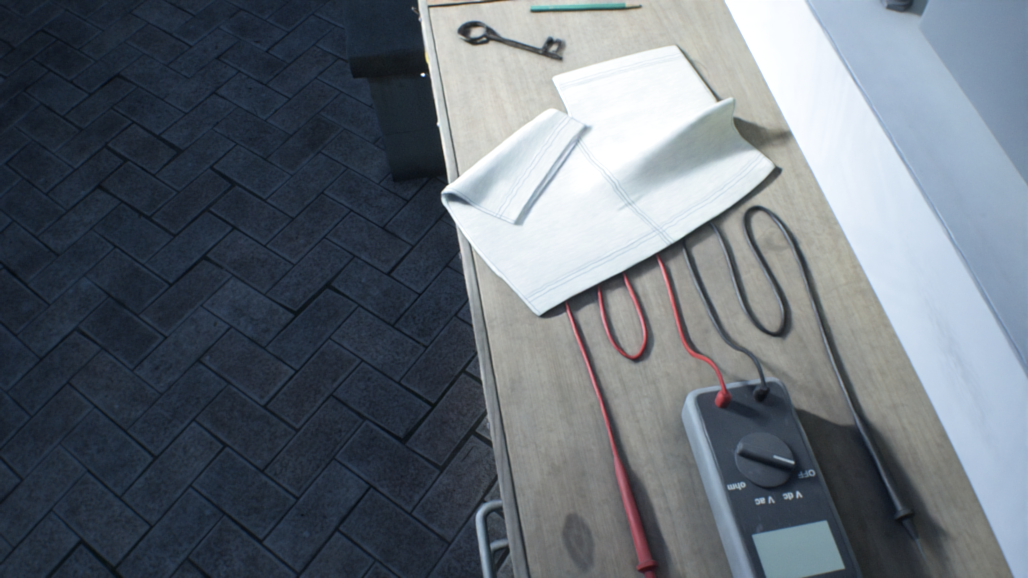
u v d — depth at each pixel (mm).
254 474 1545
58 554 1463
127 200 1948
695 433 625
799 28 614
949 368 492
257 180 1972
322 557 1454
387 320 1738
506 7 975
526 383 686
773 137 843
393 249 1843
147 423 1610
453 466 1543
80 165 2023
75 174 2000
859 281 738
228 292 1785
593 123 856
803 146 639
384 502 1508
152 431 1600
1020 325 439
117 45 2284
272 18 2325
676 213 781
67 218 1919
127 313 1762
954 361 485
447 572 1433
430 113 1792
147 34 2301
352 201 1928
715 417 623
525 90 893
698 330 713
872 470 637
